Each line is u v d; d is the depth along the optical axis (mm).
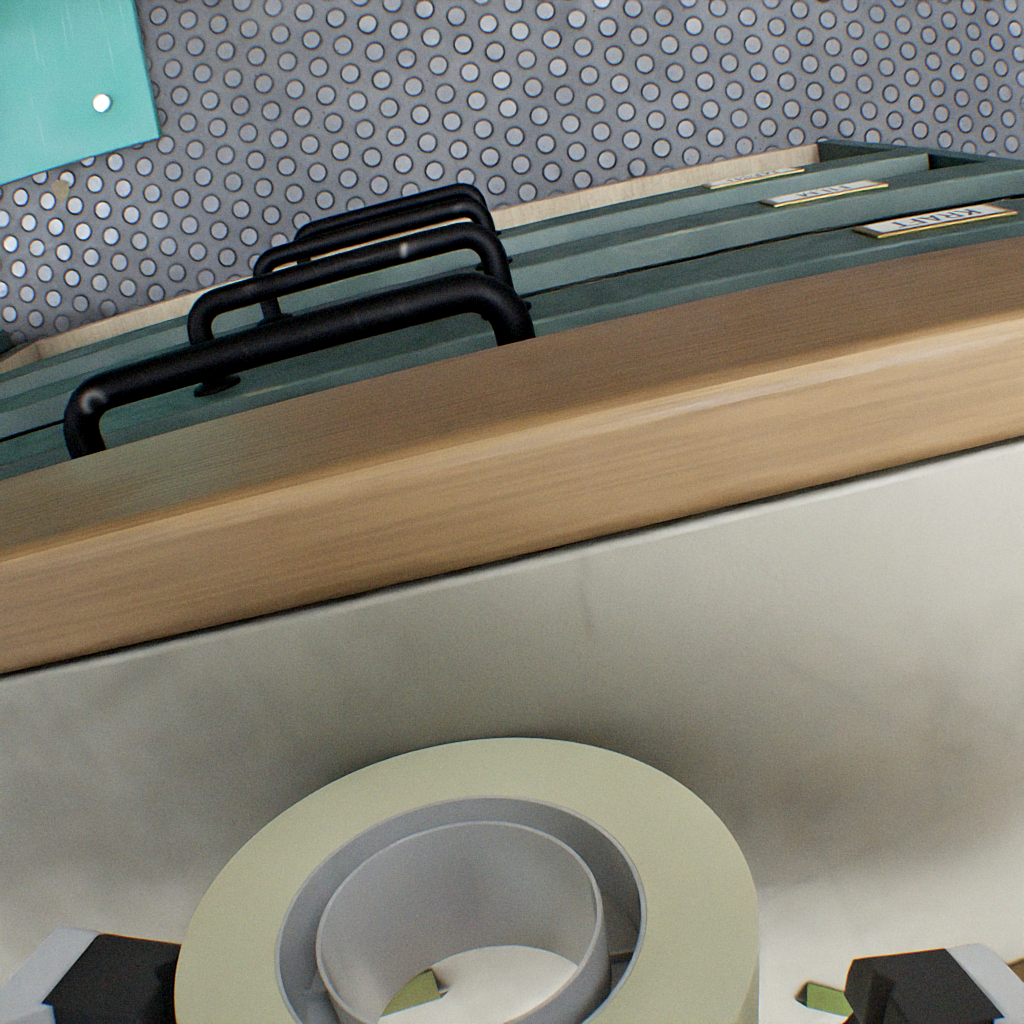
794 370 93
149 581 99
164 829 113
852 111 910
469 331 378
